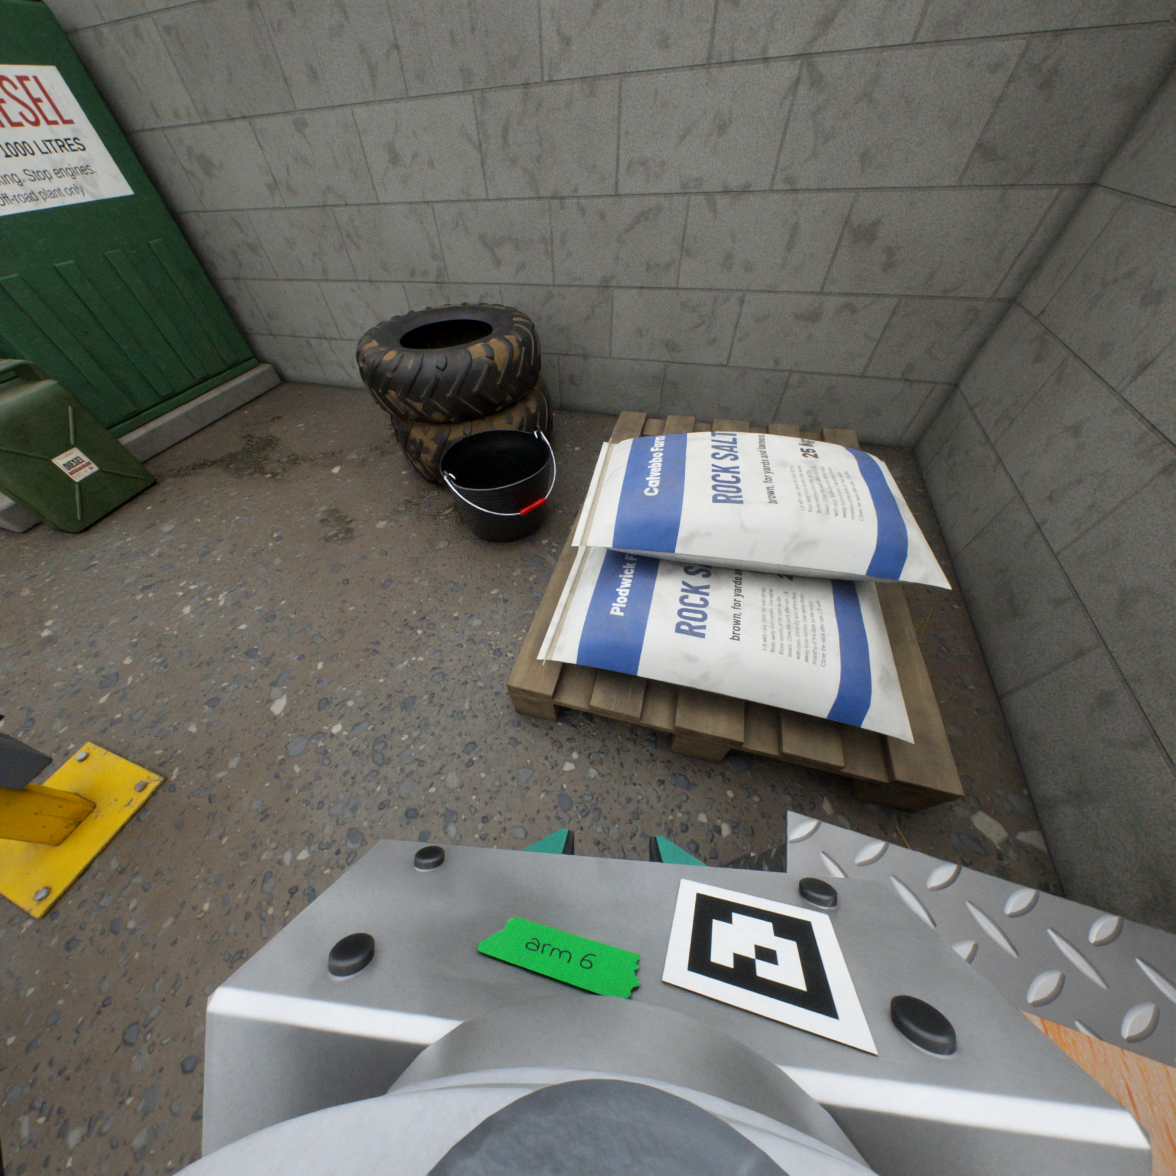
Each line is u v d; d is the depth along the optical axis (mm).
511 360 1174
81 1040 599
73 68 1314
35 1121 550
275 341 2018
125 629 1114
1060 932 237
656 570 779
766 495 697
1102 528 728
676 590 745
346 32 1129
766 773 792
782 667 649
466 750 850
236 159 1459
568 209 1271
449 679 960
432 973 55
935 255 1096
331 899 69
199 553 1305
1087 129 882
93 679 1013
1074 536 777
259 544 1317
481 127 1191
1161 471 655
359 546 1284
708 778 791
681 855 116
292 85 1253
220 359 1913
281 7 1131
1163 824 551
